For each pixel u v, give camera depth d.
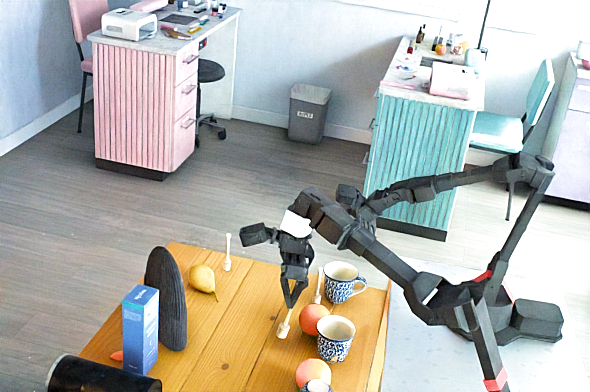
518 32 4.249
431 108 3.414
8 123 4.066
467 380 1.601
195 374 1.539
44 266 3.145
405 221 3.716
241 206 3.823
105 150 3.968
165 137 3.832
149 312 1.458
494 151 3.876
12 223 3.428
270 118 4.862
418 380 1.583
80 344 2.722
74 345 2.713
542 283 1.996
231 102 4.841
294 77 4.706
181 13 4.286
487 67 4.381
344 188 1.734
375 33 4.454
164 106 3.757
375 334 1.729
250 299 1.800
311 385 1.426
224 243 3.474
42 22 4.193
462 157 3.483
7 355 2.626
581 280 3.527
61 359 1.393
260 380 1.544
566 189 4.137
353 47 4.525
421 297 1.190
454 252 3.635
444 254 3.607
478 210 4.083
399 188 1.703
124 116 3.836
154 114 3.787
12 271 3.087
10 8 3.865
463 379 1.602
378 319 1.784
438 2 4.283
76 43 4.201
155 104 3.760
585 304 3.341
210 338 1.650
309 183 4.157
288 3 4.502
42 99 4.364
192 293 1.796
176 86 3.719
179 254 1.947
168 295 1.551
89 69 4.222
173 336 1.578
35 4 4.086
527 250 3.734
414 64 3.856
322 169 4.346
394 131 3.508
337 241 1.235
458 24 4.311
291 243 1.306
